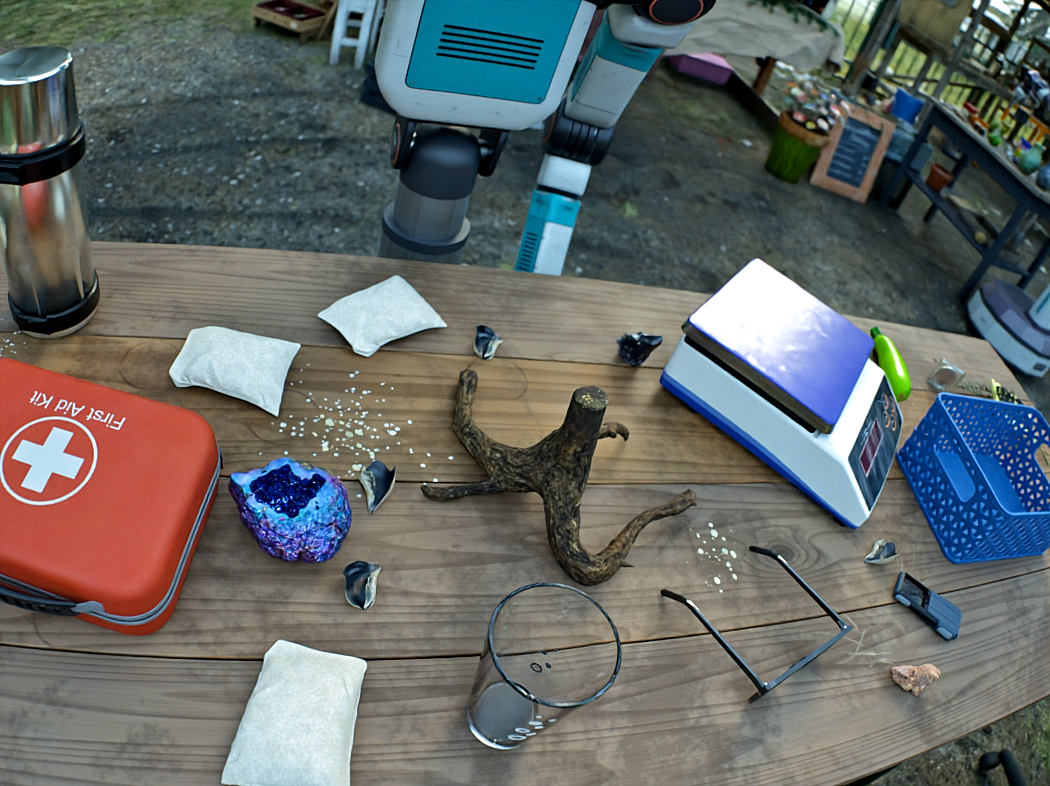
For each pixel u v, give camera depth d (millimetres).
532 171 2807
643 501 733
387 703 516
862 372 872
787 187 3561
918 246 3662
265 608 539
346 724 473
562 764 519
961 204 3564
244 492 554
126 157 2170
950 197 3575
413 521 639
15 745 390
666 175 3162
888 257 3372
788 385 756
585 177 1071
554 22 716
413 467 681
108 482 480
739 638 646
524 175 2763
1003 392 1084
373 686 522
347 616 557
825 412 743
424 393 751
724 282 2629
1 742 386
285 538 546
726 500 767
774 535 751
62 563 426
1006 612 767
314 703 466
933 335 1216
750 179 3463
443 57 721
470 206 2488
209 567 546
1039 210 2923
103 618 450
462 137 865
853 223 3529
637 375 870
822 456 757
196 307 741
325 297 810
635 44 819
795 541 753
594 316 928
